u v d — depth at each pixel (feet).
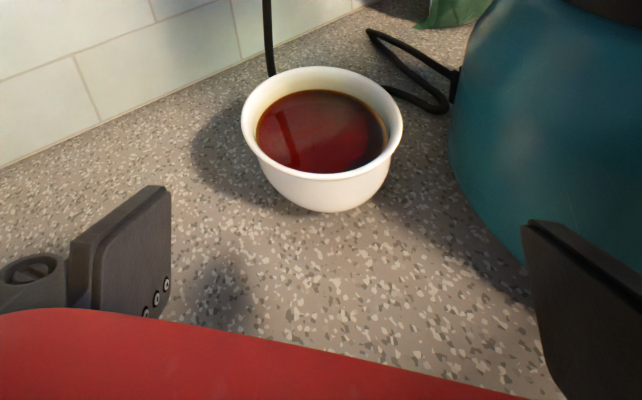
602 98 0.419
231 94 1.102
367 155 0.646
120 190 0.860
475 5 1.140
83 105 1.053
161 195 0.339
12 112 0.974
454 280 0.580
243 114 0.728
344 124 0.721
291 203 0.746
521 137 0.499
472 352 0.507
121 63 1.063
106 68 1.048
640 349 0.183
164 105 1.118
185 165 0.890
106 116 1.095
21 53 0.938
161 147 0.961
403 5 1.374
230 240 0.702
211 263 0.671
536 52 0.486
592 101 0.426
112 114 1.102
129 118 1.095
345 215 0.701
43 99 0.999
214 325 0.586
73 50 0.992
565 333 0.240
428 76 1.001
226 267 0.659
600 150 0.418
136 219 0.287
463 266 0.594
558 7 0.478
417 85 0.979
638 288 0.196
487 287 0.565
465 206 0.675
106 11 0.998
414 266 0.605
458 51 1.071
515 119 0.503
